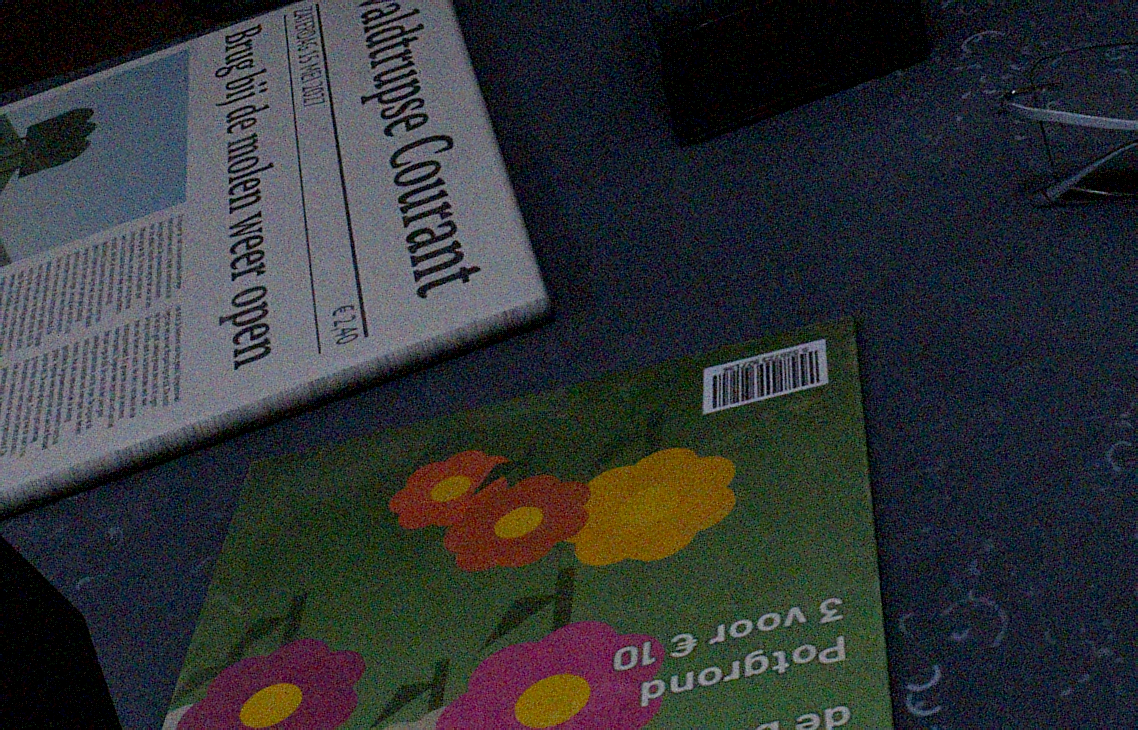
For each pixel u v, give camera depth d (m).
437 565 0.468
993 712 0.386
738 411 0.494
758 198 0.591
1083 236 0.529
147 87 0.770
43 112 0.775
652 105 0.665
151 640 0.471
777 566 0.438
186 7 3.286
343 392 0.548
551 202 0.622
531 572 0.457
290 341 0.566
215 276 0.613
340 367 0.547
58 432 0.552
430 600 0.457
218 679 0.449
